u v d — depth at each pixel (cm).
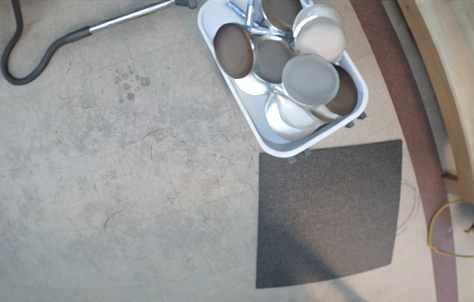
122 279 74.0
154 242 79.9
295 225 81.8
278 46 48.3
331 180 86.4
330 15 48.2
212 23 53.3
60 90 94.5
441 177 85.4
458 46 73.9
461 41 74.4
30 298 65.0
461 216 78.9
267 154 89.3
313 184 86.2
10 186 82.1
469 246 73.1
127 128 91.7
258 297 73.2
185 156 89.5
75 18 102.5
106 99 94.3
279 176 87.1
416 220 80.6
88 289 71.0
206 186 86.7
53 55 98.2
